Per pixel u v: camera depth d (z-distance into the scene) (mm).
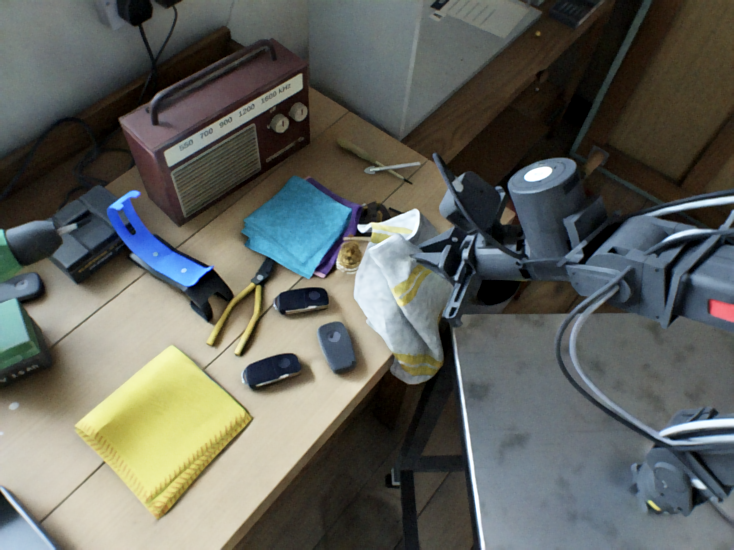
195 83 804
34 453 689
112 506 662
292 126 917
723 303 444
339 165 960
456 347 779
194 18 1076
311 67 1271
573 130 2303
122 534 647
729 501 688
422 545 1464
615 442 720
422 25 1445
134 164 987
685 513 611
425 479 1551
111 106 992
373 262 722
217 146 822
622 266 488
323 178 943
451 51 1395
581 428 727
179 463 685
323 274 838
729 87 1727
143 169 829
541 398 746
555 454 708
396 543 1463
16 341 680
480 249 605
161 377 721
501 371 764
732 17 1607
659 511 668
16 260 601
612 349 789
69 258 785
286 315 805
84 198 841
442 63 1369
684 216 2075
